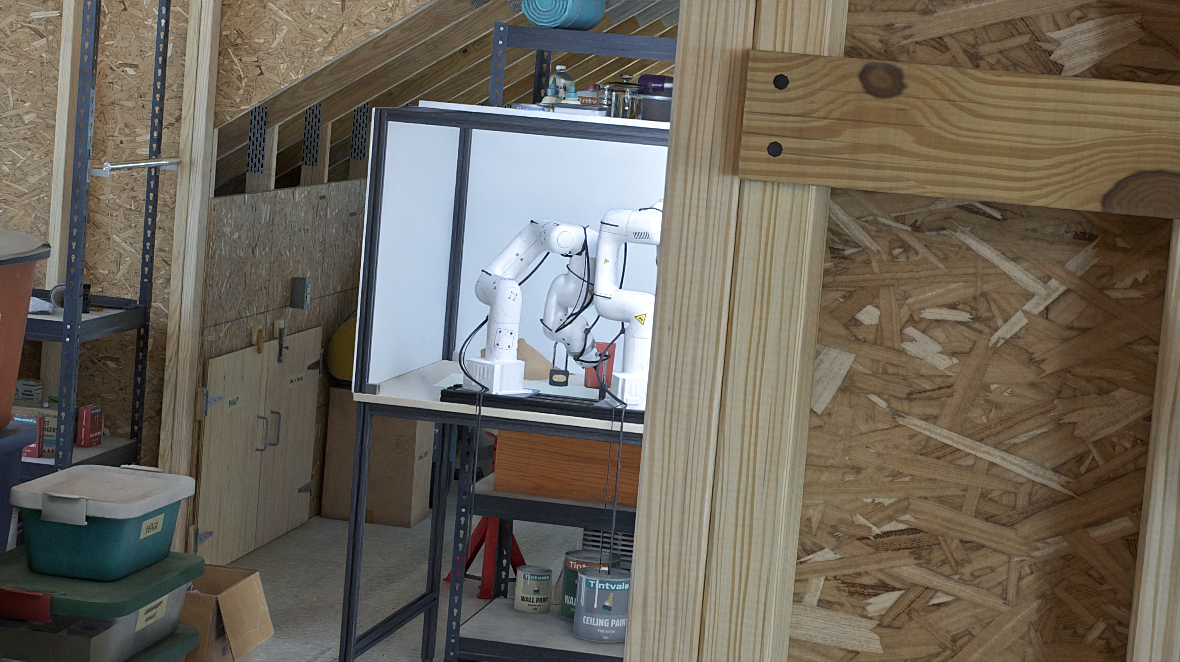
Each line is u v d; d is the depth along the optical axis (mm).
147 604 5842
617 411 6843
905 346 1448
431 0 8357
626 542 8803
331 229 9860
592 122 7642
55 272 8589
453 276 7767
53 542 5888
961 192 1338
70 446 7985
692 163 1382
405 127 7184
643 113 7805
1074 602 1442
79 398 8694
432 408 6933
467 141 7716
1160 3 1406
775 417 1386
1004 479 1444
